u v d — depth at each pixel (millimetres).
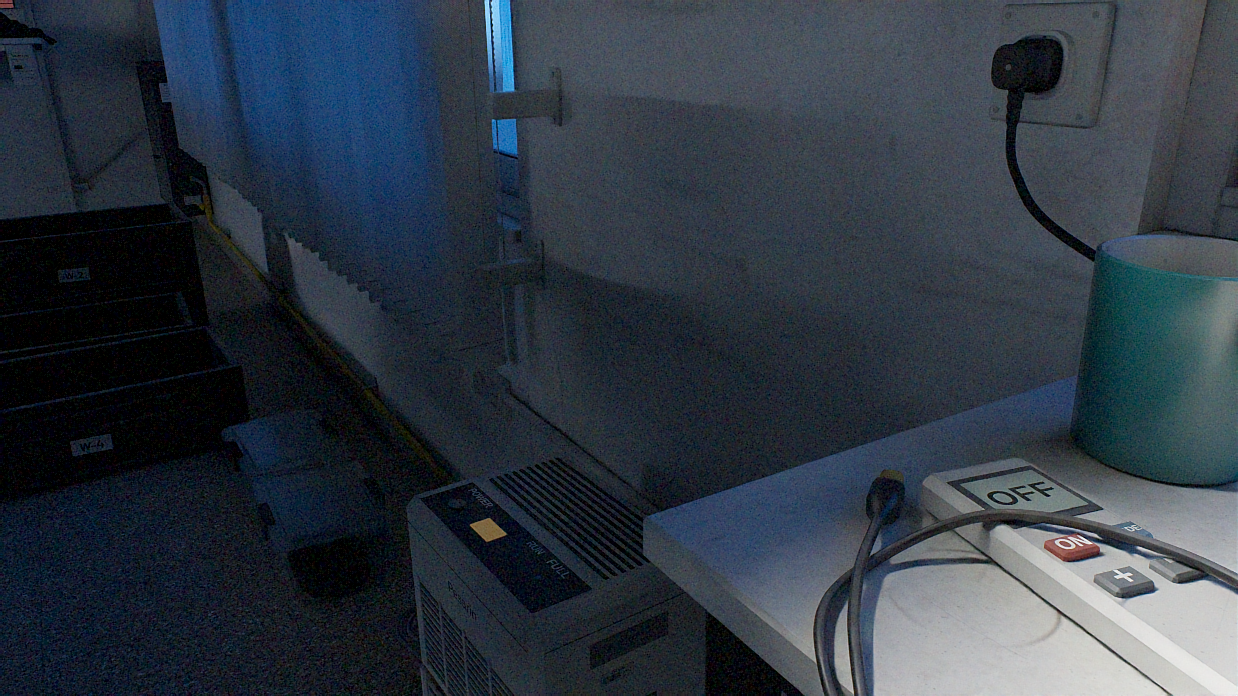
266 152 2550
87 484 2220
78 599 1781
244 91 2701
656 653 990
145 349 2568
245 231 3850
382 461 2313
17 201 4741
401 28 1453
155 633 1679
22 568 1885
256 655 1616
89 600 1777
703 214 1047
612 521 1068
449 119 1370
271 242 3391
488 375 1702
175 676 1569
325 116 1981
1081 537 327
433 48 1411
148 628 1693
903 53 765
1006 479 372
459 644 1060
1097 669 292
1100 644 303
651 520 379
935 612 319
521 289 1526
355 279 2033
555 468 1195
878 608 322
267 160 2557
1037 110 660
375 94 1623
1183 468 398
